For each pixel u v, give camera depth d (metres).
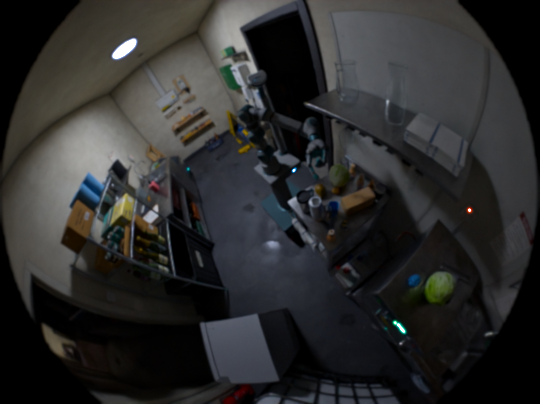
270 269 1.797
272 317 1.003
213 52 2.225
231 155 3.346
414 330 0.341
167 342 1.432
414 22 0.181
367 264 1.129
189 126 3.390
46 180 0.446
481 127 0.191
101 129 1.503
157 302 1.174
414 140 0.385
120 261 0.770
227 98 3.407
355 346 1.003
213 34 1.643
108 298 0.682
